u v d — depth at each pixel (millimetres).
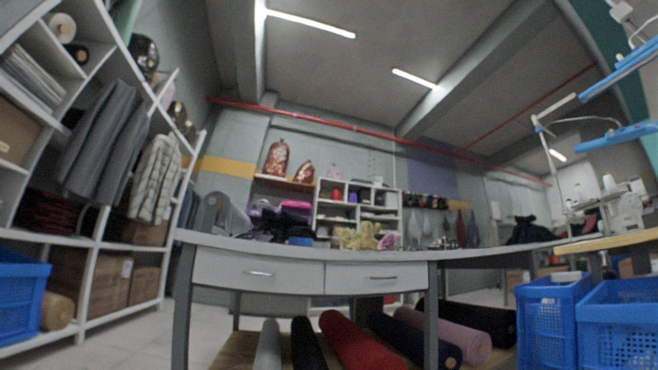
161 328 946
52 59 341
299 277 585
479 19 2027
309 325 1060
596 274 677
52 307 322
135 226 1026
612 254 601
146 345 689
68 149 429
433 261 796
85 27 457
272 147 2787
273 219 1164
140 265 1191
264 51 2420
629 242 491
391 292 699
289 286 562
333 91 3286
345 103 3566
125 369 442
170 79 1168
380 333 1141
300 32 2263
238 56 2110
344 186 3014
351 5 1974
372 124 4037
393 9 2018
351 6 1986
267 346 728
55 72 396
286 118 3326
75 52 405
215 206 553
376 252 698
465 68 2464
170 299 1566
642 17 1509
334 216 2715
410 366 807
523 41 1860
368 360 620
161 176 1193
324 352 941
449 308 1261
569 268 1697
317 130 3489
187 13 1476
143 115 902
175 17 1330
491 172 5136
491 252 922
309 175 2871
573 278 860
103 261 693
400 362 637
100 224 682
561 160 5367
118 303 763
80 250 641
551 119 3626
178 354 341
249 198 2539
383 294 685
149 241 1186
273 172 2645
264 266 555
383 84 3146
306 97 3398
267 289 532
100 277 651
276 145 2830
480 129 4168
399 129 4030
